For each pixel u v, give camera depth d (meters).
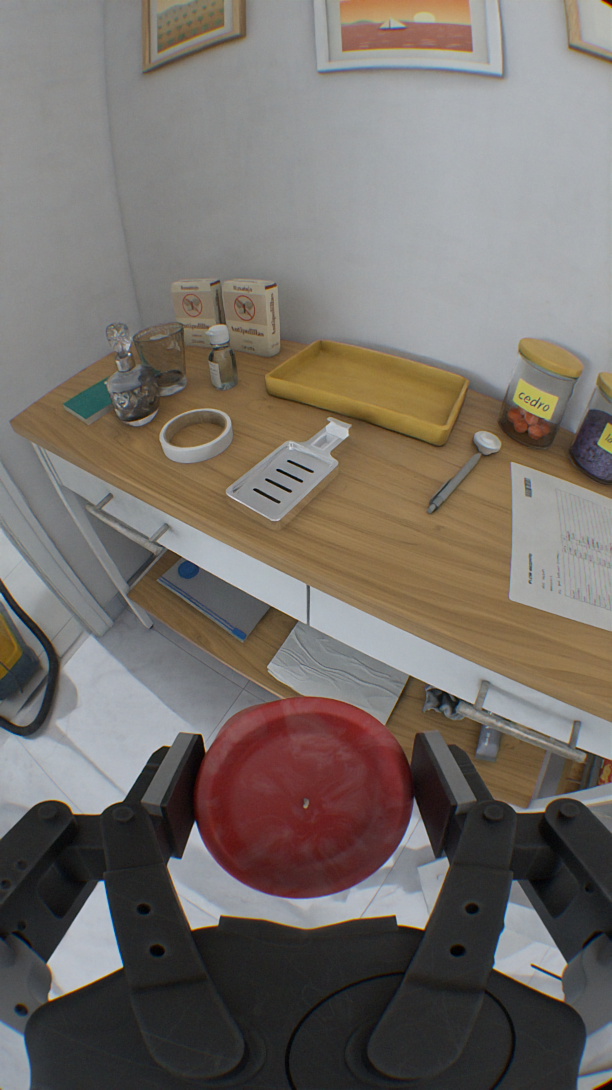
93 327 0.712
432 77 0.201
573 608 0.298
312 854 0.093
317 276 0.547
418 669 0.413
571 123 0.164
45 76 0.189
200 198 0.506
